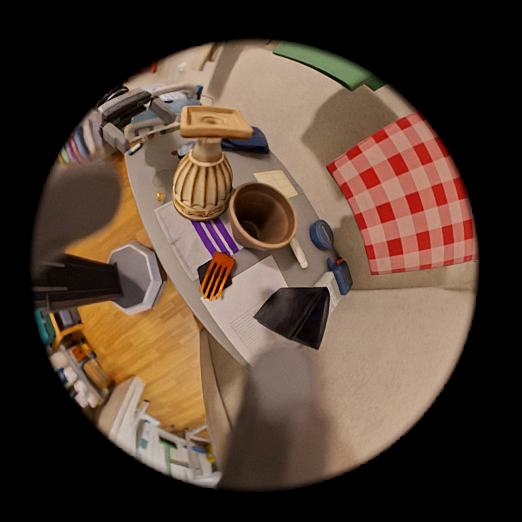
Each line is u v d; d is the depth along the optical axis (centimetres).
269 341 26.3
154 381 66.6
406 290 20.9
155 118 15.4
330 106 11.8
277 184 32.8
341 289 33.7
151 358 71.8
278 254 29.8
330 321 36.6
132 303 56.9
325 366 23.6
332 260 38.8
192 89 11.9
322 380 20.5
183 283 21.1
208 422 18.4
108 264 45.9
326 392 16.9
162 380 70.5
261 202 21.9
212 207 20.2
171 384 73.2
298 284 31.3
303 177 34.1
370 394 9.7
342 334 28.9
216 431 14.5
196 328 93.8
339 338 28.5
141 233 82.3
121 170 68.4
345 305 37.8
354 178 13.3
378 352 16.4
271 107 21.3
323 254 37.0
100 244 61.9
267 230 25.4
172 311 87.8
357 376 15.6
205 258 23.0
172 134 21.0
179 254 21.1
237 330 23.8
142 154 17.6
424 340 7.6
